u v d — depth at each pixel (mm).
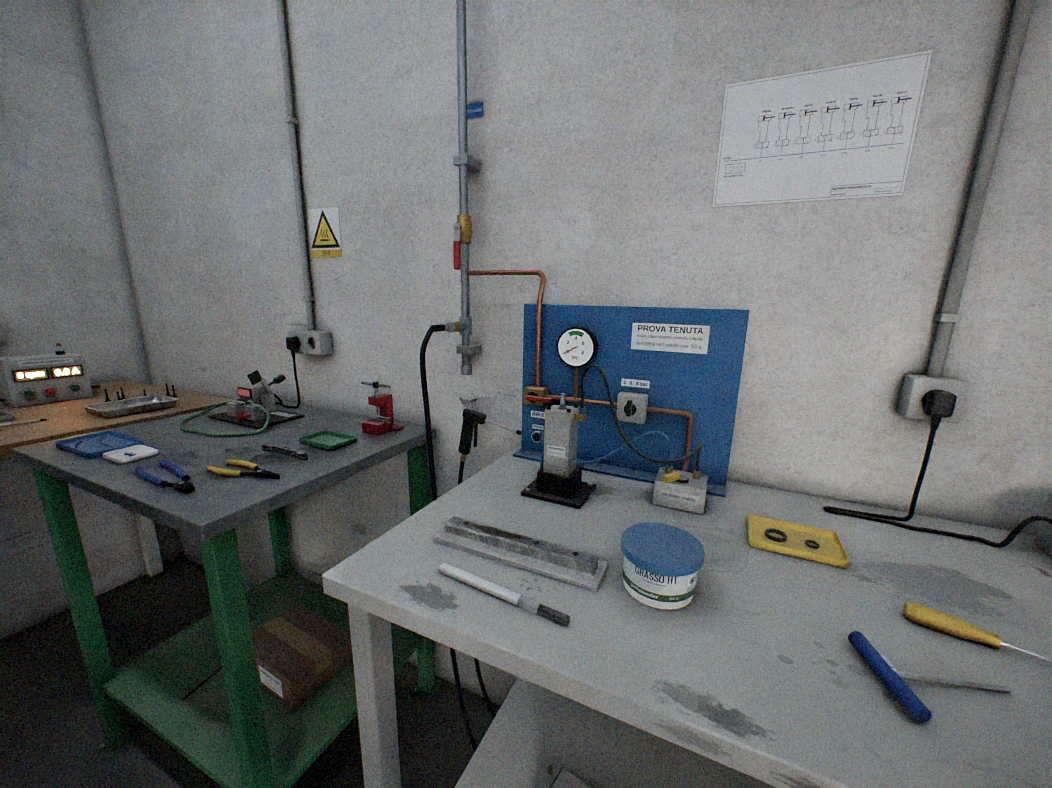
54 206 1521
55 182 1517
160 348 1749
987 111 638
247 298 1451
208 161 1396
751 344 832
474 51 949
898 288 722
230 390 1600
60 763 1132
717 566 595
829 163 726
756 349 830
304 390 1421
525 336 970
